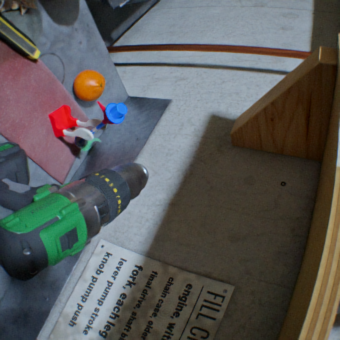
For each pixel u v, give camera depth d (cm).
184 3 94.4
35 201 24.4
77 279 40.8
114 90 59.8
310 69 30.5
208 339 31.0
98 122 45.5
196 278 36.5
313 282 15.1
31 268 20.3
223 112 54.5
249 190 43.0
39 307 38.3
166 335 32.5
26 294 40.2
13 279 42.5
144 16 94.9
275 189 41.9
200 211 43.1
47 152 46.7
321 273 14.7
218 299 33.9
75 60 48.2
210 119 54.2
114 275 39.5
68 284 40.6
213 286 35.2
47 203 23.8
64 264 42.3
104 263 41.1
